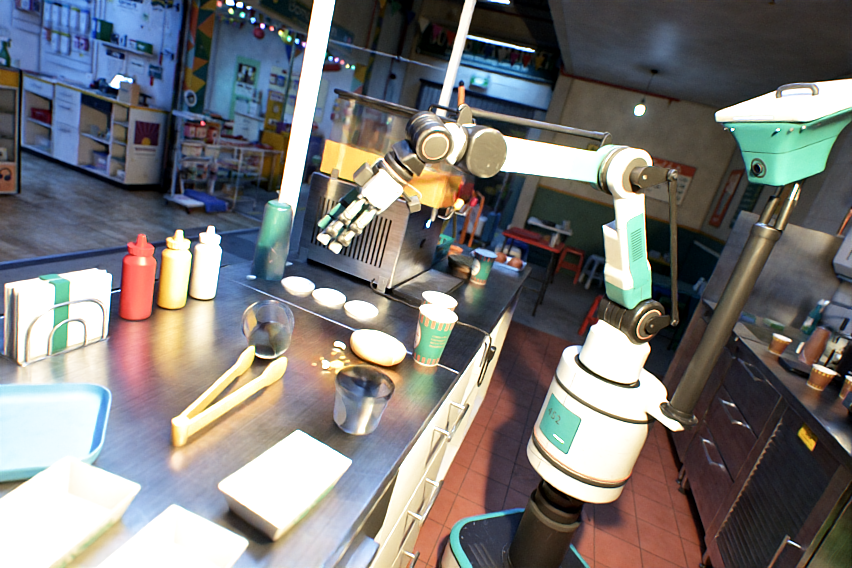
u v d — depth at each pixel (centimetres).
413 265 165.0
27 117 539.9
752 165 100.9
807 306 290.0
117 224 409.0
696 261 603.1
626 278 114.7
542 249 719.7
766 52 376.4
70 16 538.3
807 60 369.2
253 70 913.1
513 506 207.1
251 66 912.9
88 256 332.6
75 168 535.3
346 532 60.6
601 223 685.4
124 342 87.0
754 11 310.7
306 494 64.5
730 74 459.2
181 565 50.8
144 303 94.8
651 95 609.8
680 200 646.0
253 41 902.1
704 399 253.0
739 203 517.5
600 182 104.3
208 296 112.0
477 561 149.6
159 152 535.4
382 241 147.9
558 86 664.0
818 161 94.5
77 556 48.9
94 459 59.5
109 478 54.7
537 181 697.5
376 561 90.5
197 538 52.3
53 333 76.8
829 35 315.1
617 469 126.1
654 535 213.5
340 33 730.7
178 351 88.9
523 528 147.1
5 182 399.5
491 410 279.5
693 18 349.7
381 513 78.1
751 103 103.5
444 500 199.4
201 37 505.2
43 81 516.5
